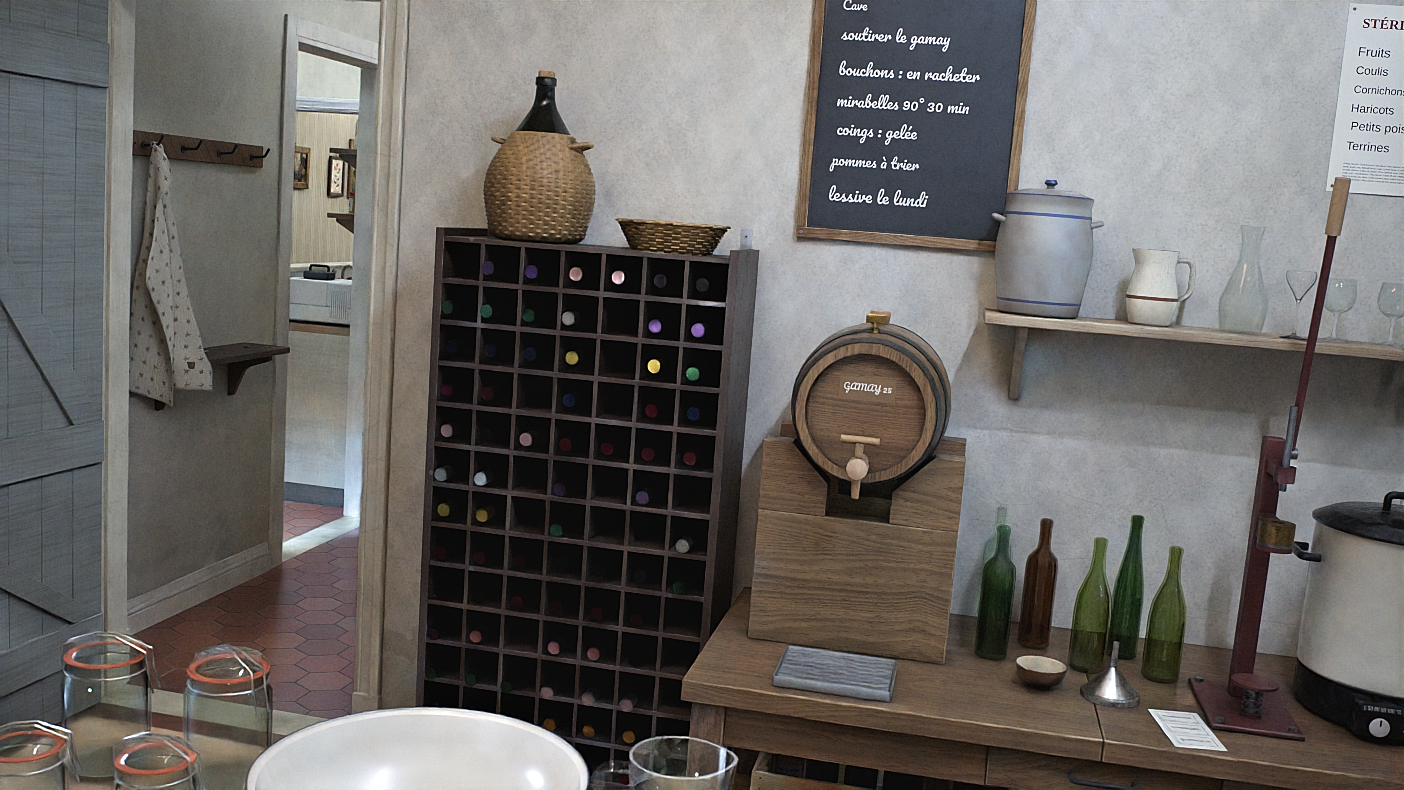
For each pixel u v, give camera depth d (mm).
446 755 1556
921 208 3032
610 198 3199
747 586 3246
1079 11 2917
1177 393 2973
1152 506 3016
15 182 3162
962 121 2989
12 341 3209
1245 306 2919
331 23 5198
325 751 1491
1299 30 2825
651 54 3134
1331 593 2551
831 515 2778
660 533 3152
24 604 3344
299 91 8853
